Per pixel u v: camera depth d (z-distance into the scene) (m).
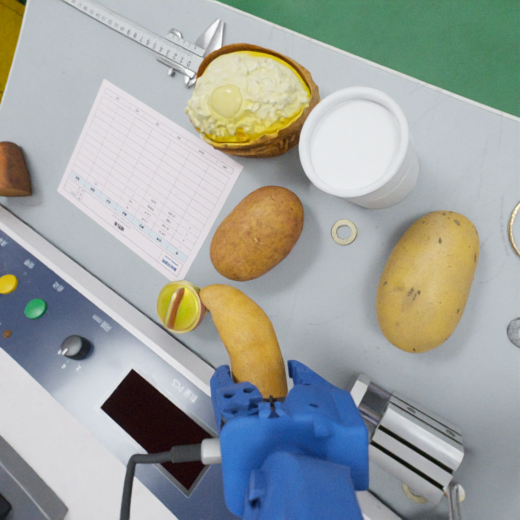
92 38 0.472
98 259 0.481
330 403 0.193
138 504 0.350
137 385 0.386
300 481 0.131
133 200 0.457
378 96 0.233
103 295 0.441
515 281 0.314
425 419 0.321
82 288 0.437
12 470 0.389
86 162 0.482
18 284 0.447
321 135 0.255
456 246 0.289
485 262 0.321
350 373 0.367
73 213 0.494
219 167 0.412
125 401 0.381
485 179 0.319
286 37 0.380
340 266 0.367
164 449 0.360
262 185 0.395
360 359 0.363
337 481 0.136
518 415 0.317
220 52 0.332
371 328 0.358
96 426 0.375
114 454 0.363
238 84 0.309
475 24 0.978
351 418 0.183
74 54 0.484
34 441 0.398
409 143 0.234
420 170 0.338
